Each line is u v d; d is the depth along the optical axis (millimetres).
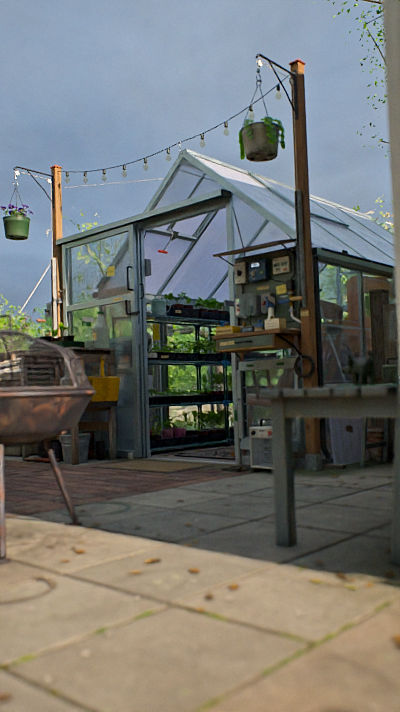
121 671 1067
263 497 2756
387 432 3861
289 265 3737
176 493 2942
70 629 1266
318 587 1480
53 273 5177
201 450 5046
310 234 3660
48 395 1883
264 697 958
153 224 4554
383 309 4087
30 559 1824
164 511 2497
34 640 1214
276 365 3780
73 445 4310
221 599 1417
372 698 943
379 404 1685
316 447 3573
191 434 5342
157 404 4832
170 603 1408
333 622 1257
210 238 5250
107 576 1628
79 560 1795
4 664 1103
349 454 3847
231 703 943
